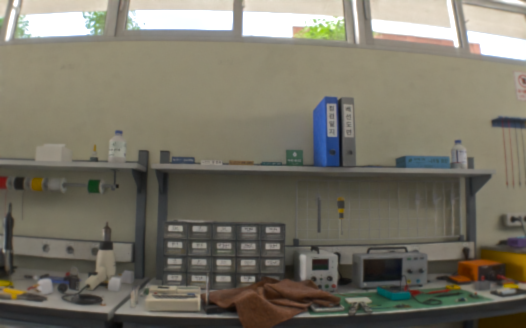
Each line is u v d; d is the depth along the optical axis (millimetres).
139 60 1911
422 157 1710
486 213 1893
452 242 1813
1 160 1550
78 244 1671
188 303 1159
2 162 1549
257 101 1912
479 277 1485
